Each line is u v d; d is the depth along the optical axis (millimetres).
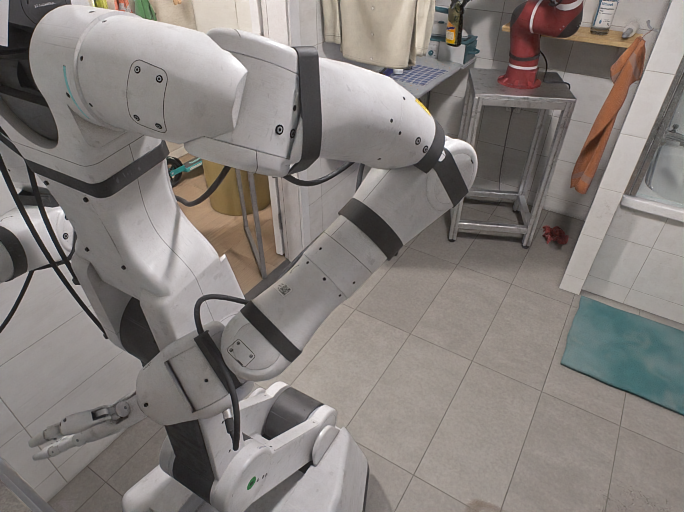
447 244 2685
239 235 2750
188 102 345
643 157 1901
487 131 2916
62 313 1354
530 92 2177
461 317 2224
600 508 1531
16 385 1304
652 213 1979
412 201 534
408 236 562
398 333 2143
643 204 1979
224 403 516
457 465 1649
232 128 361
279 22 1772
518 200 2845
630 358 2016
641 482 1598
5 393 1283
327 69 393
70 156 462
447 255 2603
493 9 2528
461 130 2662
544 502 1547
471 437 1734
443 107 2987
